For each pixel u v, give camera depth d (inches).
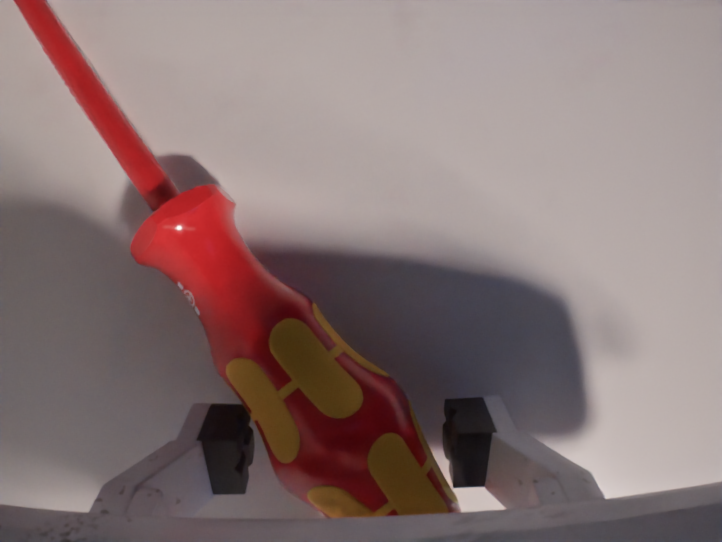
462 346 5.69
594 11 5.96
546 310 5.72
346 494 4.17
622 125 5.87
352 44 5.89
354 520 3.20
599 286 5.74
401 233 5.76
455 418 4.73
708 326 5.72
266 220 5.75
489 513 3.22
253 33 5.89
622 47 5.93
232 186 5.78
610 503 3.22
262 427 4.49
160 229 4.53
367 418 4.24
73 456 5.56
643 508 3.12
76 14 5.90
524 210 5.79
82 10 5.90
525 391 5.66
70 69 5.16
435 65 5.89
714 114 5.89
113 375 5.63
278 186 5.78
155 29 5.89
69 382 5.62
